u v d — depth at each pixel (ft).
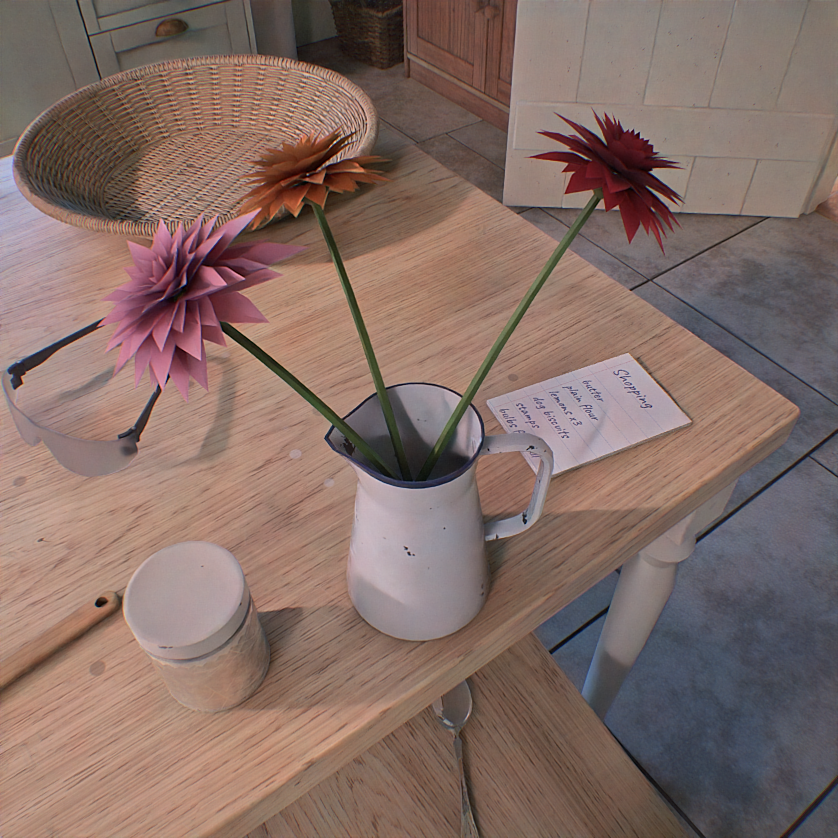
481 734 2.476
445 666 1.561
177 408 2.060
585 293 2.386
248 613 1.389
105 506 1.838
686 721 3.970
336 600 1.664
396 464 1.588
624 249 6.847
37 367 2.175
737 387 2.101
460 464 1.527
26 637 1.603
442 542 1.408
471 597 1.572
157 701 1.510
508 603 1.656
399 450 1.424
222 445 1.969
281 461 1.932
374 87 9.170
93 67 6.926
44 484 1.885
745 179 6.873
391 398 1.428
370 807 2.324
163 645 1.284
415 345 2.225
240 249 0.997
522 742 2.457
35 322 2.312
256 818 1.431
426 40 8.711
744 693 4.068
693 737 3.912
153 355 0.941
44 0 6.370
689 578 4.556
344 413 2.043
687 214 7.238
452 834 2.270
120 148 2.975
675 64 6.162
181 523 1.804
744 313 6.238
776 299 6.363
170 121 3.094
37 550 1.753
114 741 1.455
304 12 9.813
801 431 5.352
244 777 1.411
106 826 1.350
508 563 1.725
